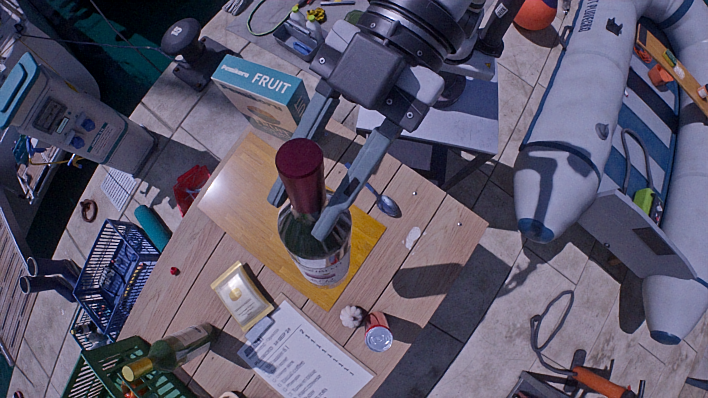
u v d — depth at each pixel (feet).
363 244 2.311
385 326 1.783
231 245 2.306
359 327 2.195
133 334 2.118
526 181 3.308
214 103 5.583
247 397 2.052
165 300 2.198
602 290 4.868
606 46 3.275
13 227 5.003
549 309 4.823
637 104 4.356
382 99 0.536
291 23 5.321
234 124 5.486
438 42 0.510
